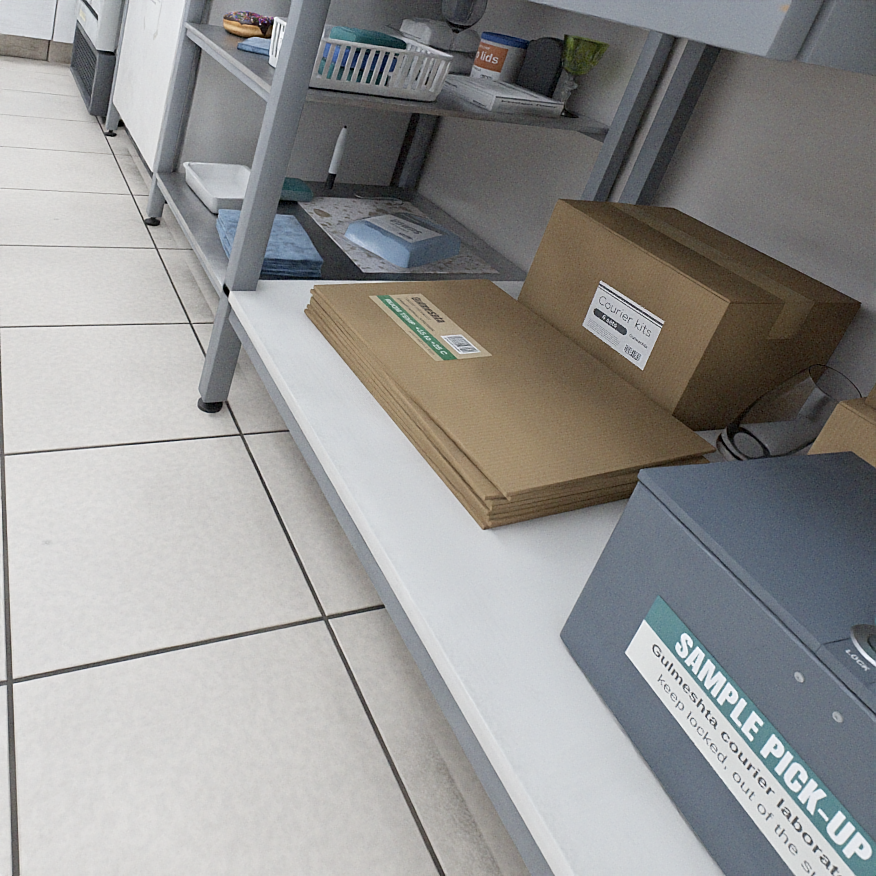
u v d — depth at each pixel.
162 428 1.018
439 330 0.902
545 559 0.643
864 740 0.370
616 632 0.514
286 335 0.913
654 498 0.498
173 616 0.751
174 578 0.794
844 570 0.453
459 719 0.521
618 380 0.874
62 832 0.561
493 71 1.441
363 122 1.800
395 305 0.943
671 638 0.474
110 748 0.623
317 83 1.087
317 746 0.659
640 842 0.441
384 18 1.704
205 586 0.792
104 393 1.064
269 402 1.123
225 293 1.012
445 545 0.635
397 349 0.839
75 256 1.442
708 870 0.434
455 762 0.670
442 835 0.611
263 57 1.269
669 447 0.761
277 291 1.020
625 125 1.258
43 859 0.543
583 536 0.680
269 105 0.925
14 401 1.009
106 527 0.840
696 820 0.446
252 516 0.899
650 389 0.890
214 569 0.815
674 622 0.473
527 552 0.647
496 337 0.916
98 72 2.193
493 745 0.482
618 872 0.423
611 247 0.966
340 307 0.908
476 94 1.248
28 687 0.657
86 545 0.811
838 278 0.979
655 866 0.430
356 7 1.668
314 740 0.663
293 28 0.877
